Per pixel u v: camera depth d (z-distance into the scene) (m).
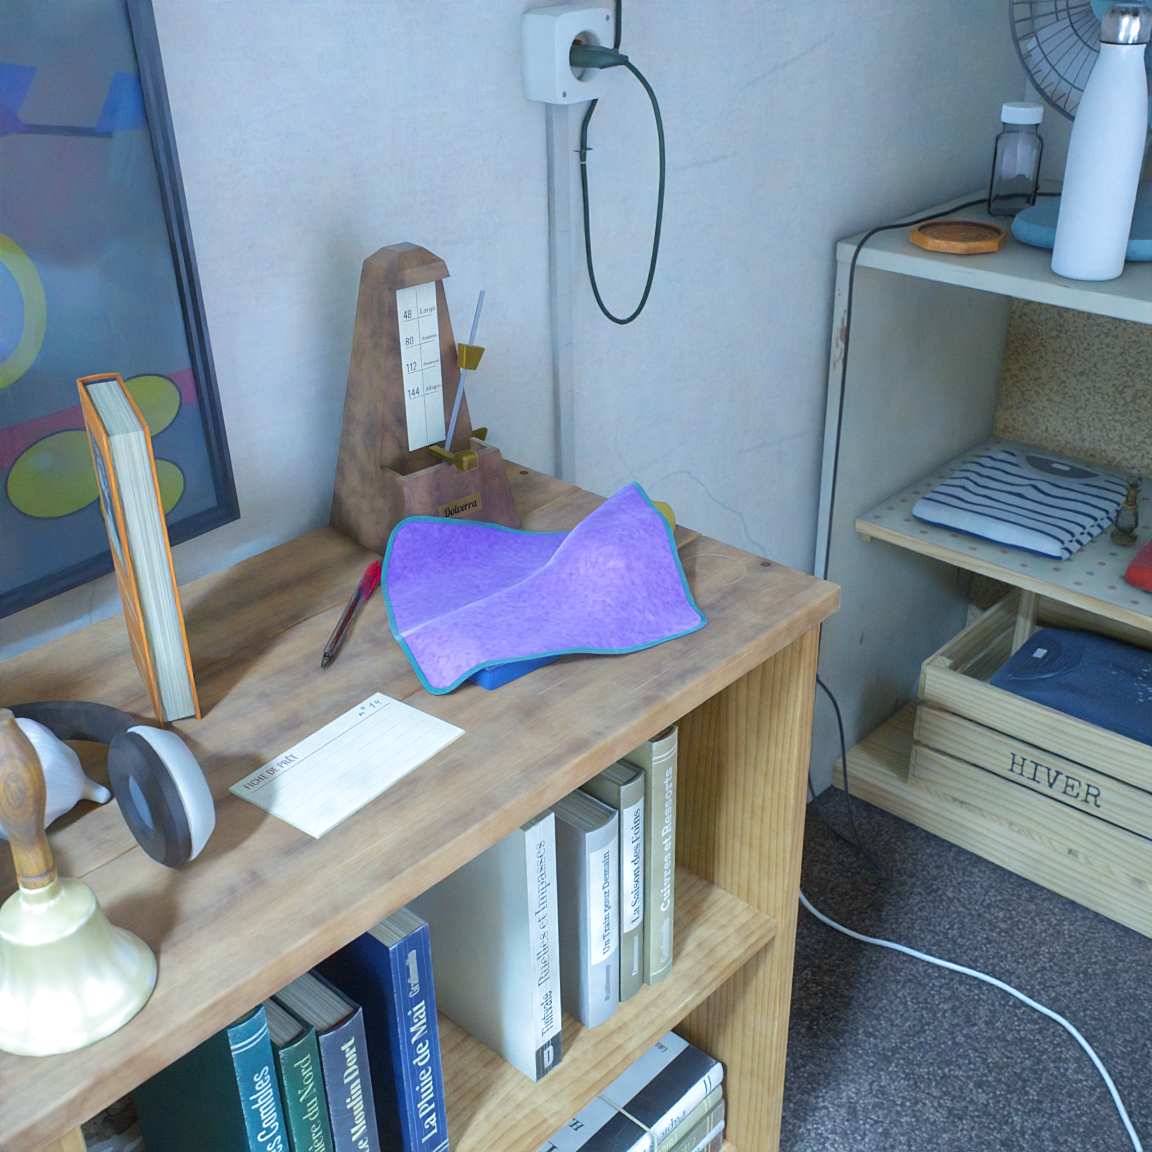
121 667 0.916
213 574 1.031
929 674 1.797
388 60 1.023
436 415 1.036
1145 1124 1.438
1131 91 1.309
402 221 1.082
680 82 1.277
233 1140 0.810
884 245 1.528
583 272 1.260
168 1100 0.870
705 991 1.096
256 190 0.974
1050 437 1.930
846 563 1.776
